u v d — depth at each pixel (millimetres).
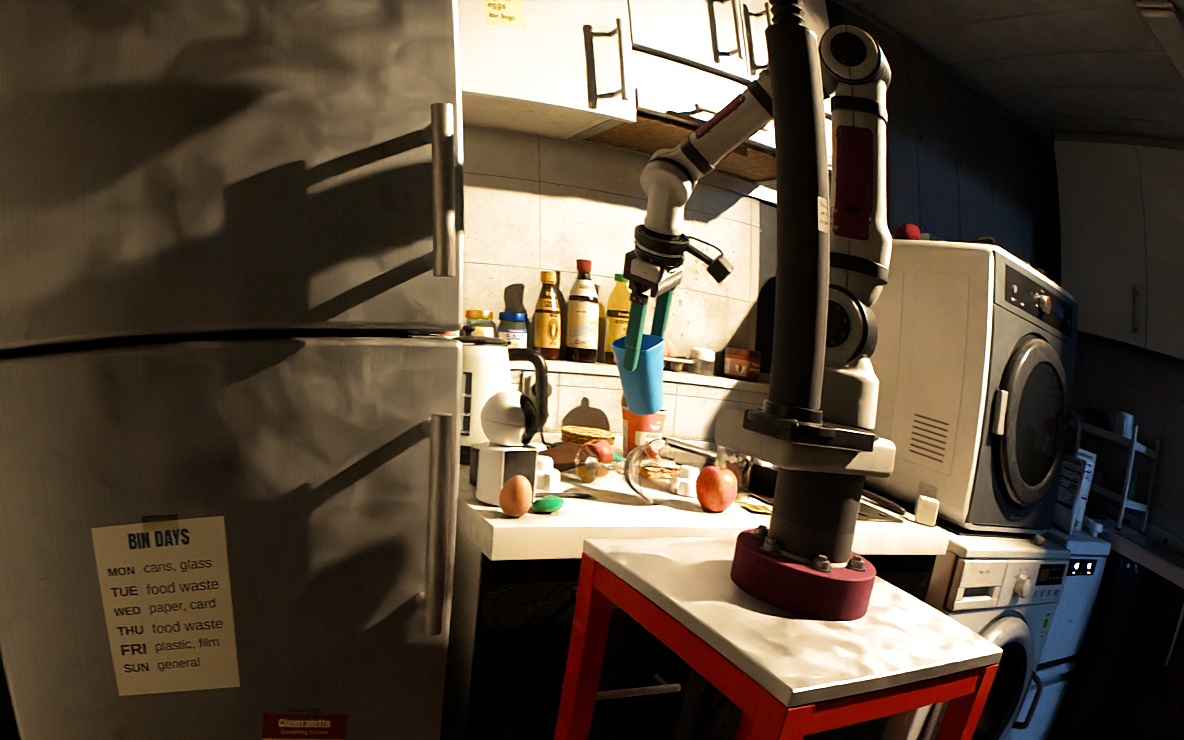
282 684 852
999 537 997
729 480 904
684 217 1310
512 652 952
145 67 559
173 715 856
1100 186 883
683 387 1361
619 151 1244
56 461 720
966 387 894
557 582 908
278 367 704
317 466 750
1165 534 1080
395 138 613
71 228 623
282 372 706
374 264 667
